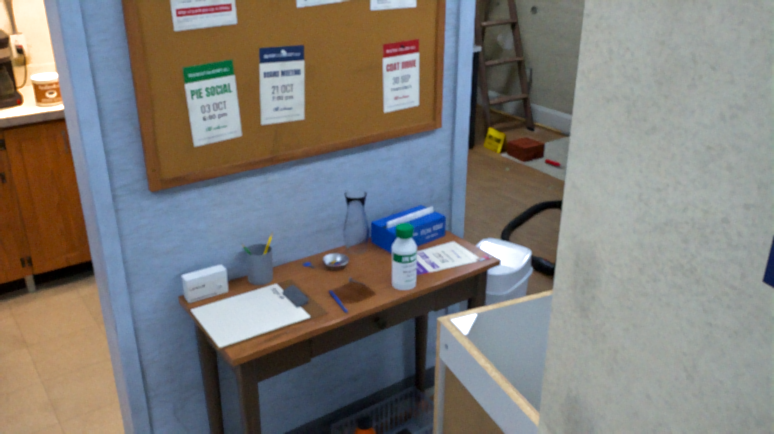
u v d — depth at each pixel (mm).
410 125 2331
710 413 680
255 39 1912
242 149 1999
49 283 3633
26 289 3577
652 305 735
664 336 725
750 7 571
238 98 1940
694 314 681
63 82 1754
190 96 1858
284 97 2022
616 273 782
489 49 6556
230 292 2067
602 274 806
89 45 1685
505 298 2874
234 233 2091
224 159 1977
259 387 2343
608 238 786
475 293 2289
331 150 2170
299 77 2029
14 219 3377
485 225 4290
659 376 741
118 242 1878
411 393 2807
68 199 3476
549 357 941
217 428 2214
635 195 734
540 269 3734
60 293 3541
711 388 674
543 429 984
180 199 1954
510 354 1855
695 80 636
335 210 2284
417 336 2648
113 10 1690
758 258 601
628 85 719
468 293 2270
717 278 647
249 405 1881
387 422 2627
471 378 1609
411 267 2059
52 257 3531
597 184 790
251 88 1953
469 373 1614
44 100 3317
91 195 1805
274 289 2073
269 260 2093
